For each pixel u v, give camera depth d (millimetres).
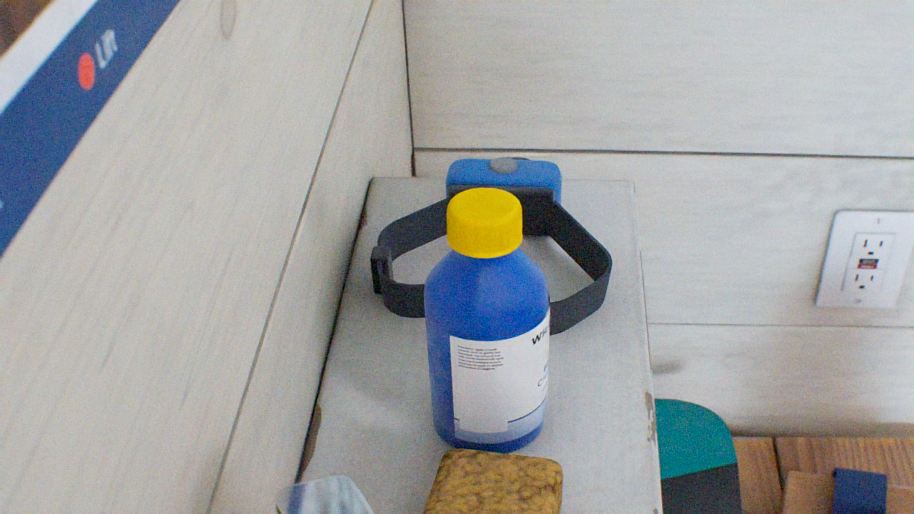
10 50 217
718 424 959
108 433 286
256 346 438
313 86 533
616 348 567
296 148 501
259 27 429
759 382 1075
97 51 262
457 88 881
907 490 979
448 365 476
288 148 485
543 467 460
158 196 322
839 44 832
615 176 927
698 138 897
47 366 249
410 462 508
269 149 452
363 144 675
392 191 687
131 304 302
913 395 1076
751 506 1017
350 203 635
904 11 810
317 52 540
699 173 920
